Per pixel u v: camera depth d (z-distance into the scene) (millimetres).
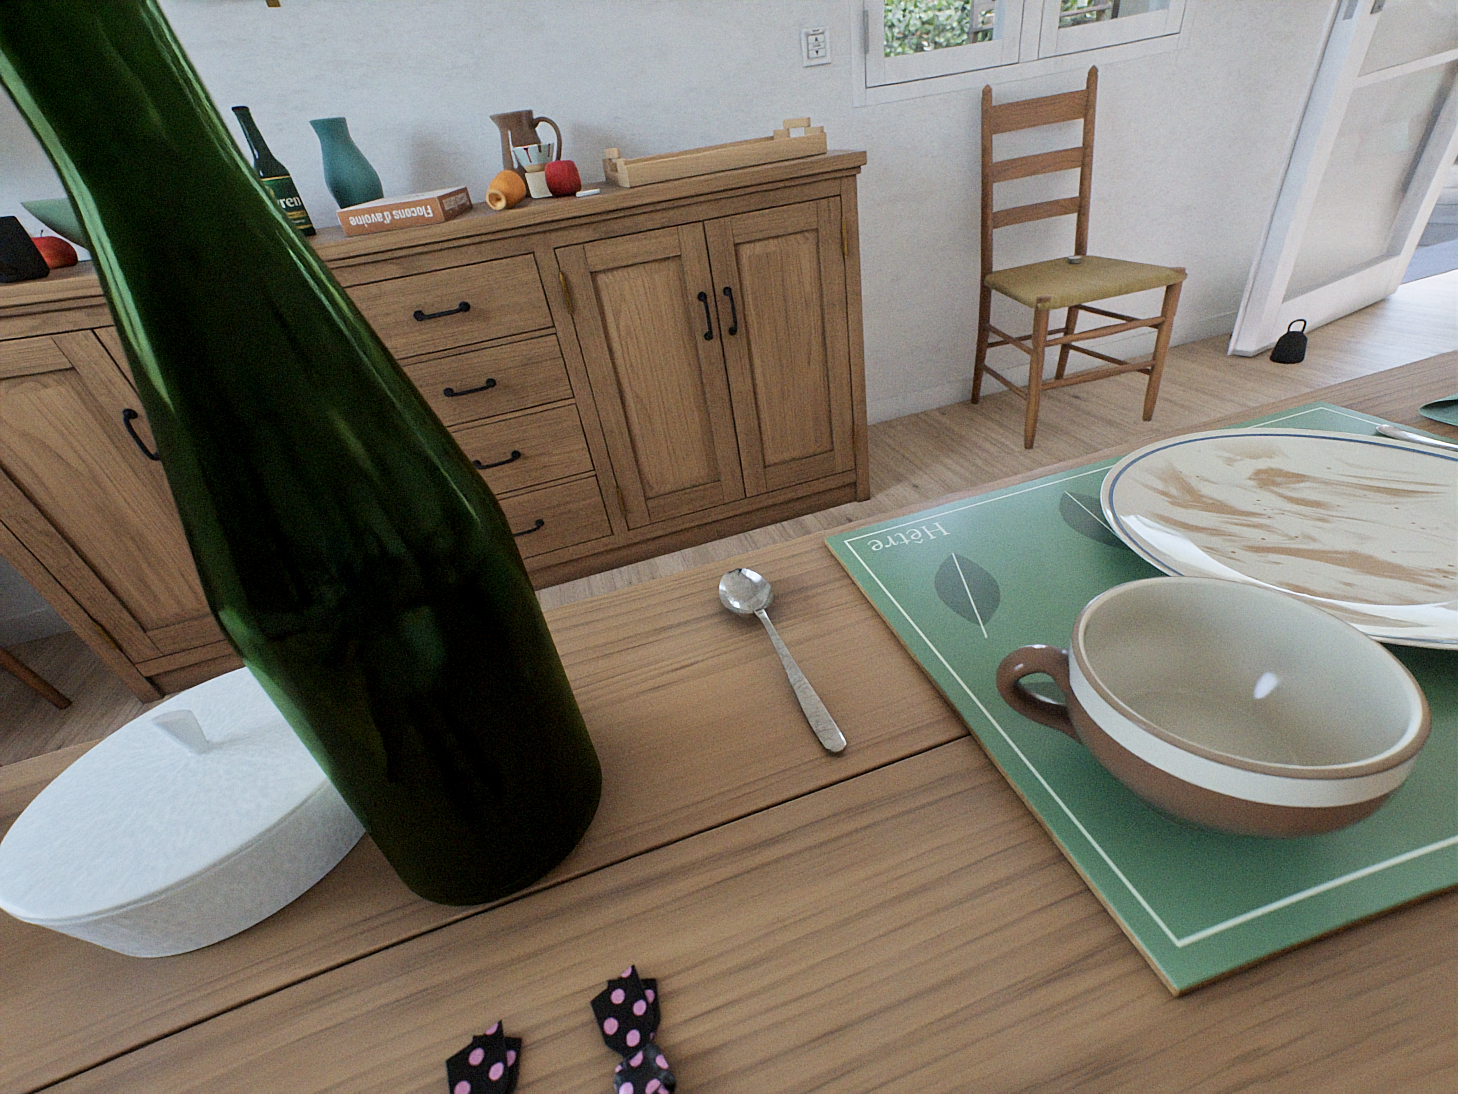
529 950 234
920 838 249
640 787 285
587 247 1393
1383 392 493
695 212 1423
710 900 240
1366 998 195
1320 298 2460
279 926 254
